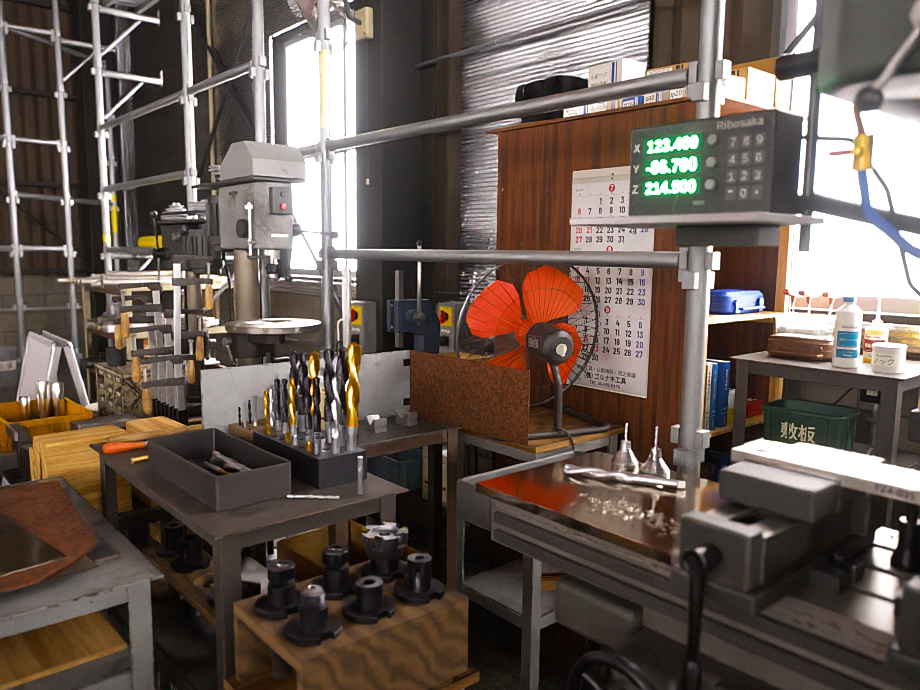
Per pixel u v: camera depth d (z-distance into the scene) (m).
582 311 2.654
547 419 2.592
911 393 2.430
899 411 2.072
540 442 2.280
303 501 1.635
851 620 1.024
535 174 2.783
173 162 7.220
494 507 1.571
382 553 1.513
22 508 1.685
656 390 2.449
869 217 1.054
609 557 1.326
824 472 1.170
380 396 2.447
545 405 2.838
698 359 1.772
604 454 1.839
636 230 2.453
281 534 1.550
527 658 2.353
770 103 2.468
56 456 2.088
